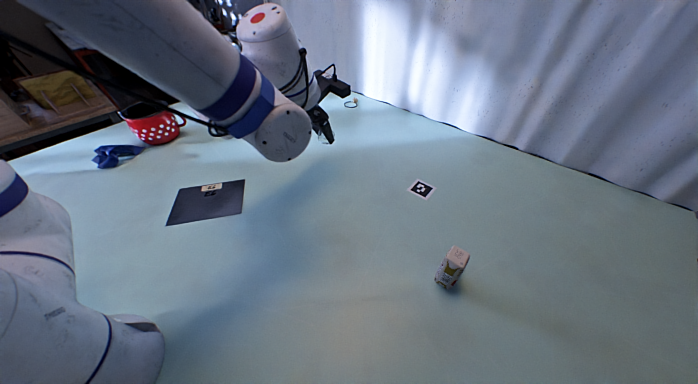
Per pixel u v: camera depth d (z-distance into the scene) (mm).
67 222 449
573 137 767
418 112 1076
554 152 828
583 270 565
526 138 860
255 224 665
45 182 790
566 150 797
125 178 800
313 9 1136
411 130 989
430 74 953
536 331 478
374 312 505
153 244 623
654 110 634
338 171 816
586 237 627
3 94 1072
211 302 521
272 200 726
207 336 476
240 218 680
